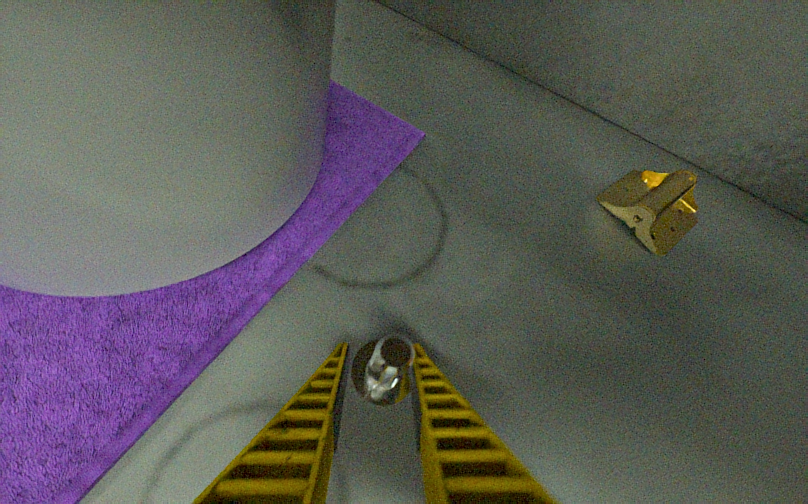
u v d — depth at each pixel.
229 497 0.081
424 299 0.203
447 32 0.340
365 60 0.307
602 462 0.173
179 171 0.115
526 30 0.301
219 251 0.169
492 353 0.193
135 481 0.143
